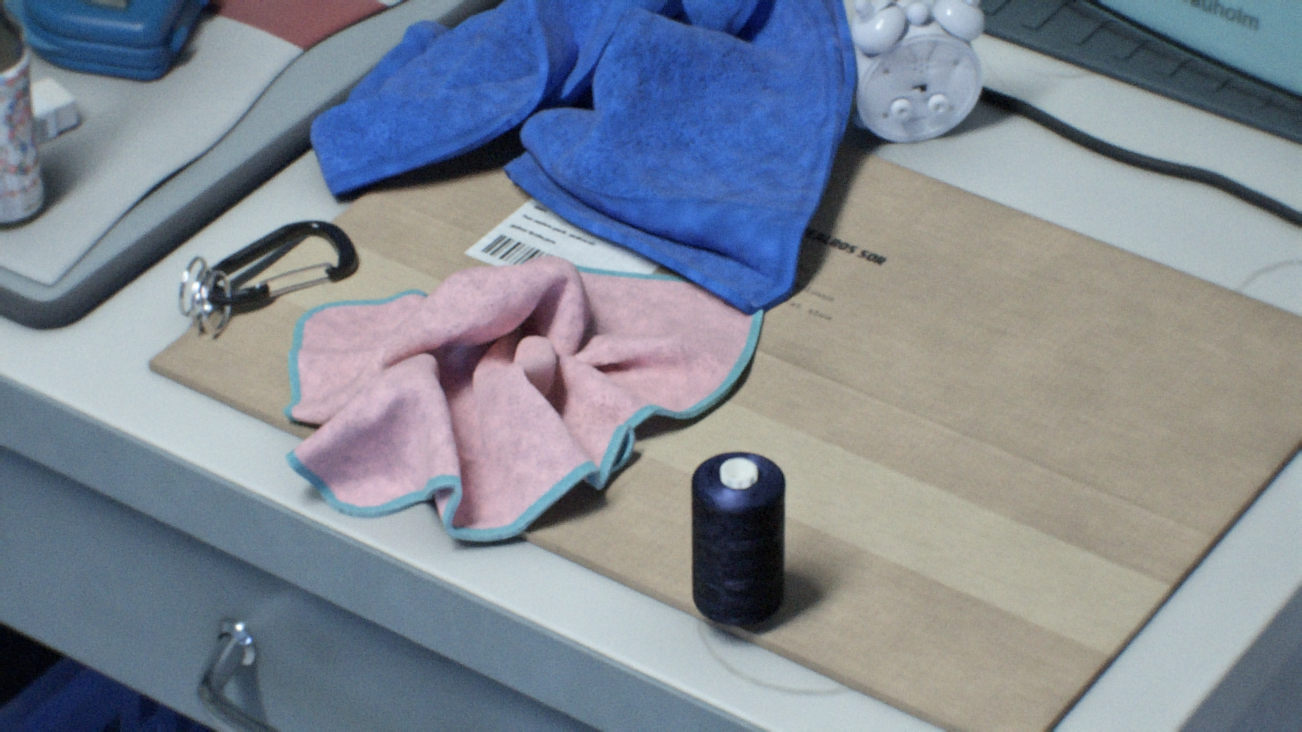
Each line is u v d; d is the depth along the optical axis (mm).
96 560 1647
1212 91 1757
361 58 1773
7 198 1649
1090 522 1509
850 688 1440
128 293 1648
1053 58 1790
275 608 1588
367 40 1786
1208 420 1561
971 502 1520
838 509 1517
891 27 1690
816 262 1652
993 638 1454
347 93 1751
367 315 1620
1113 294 1631
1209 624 1467
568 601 1482
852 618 1465
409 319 1555
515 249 1662
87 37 1749
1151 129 1742
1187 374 1586
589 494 1527
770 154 1687
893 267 1649
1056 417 1563
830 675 1443
